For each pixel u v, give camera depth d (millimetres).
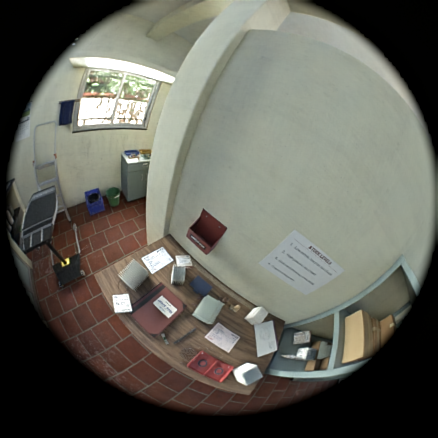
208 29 170
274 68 209
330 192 251
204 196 484
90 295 478
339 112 169
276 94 246
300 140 261
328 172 243
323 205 270
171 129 427
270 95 256
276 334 357
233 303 499
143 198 2035
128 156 1439
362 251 203
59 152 507
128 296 311
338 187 235
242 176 381
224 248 507
